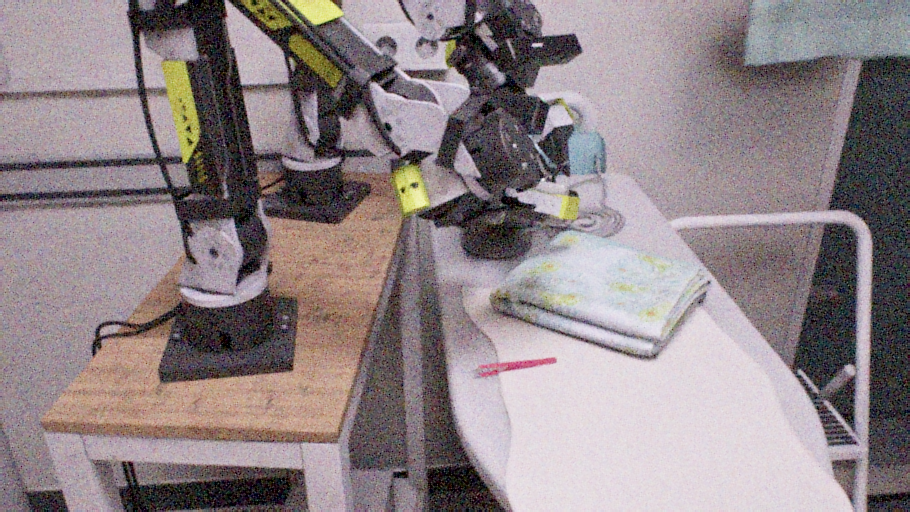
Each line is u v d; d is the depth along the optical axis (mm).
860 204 1784
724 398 745
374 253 1079
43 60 1329
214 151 729
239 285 816
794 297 1660
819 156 1510
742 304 1656
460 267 1007
